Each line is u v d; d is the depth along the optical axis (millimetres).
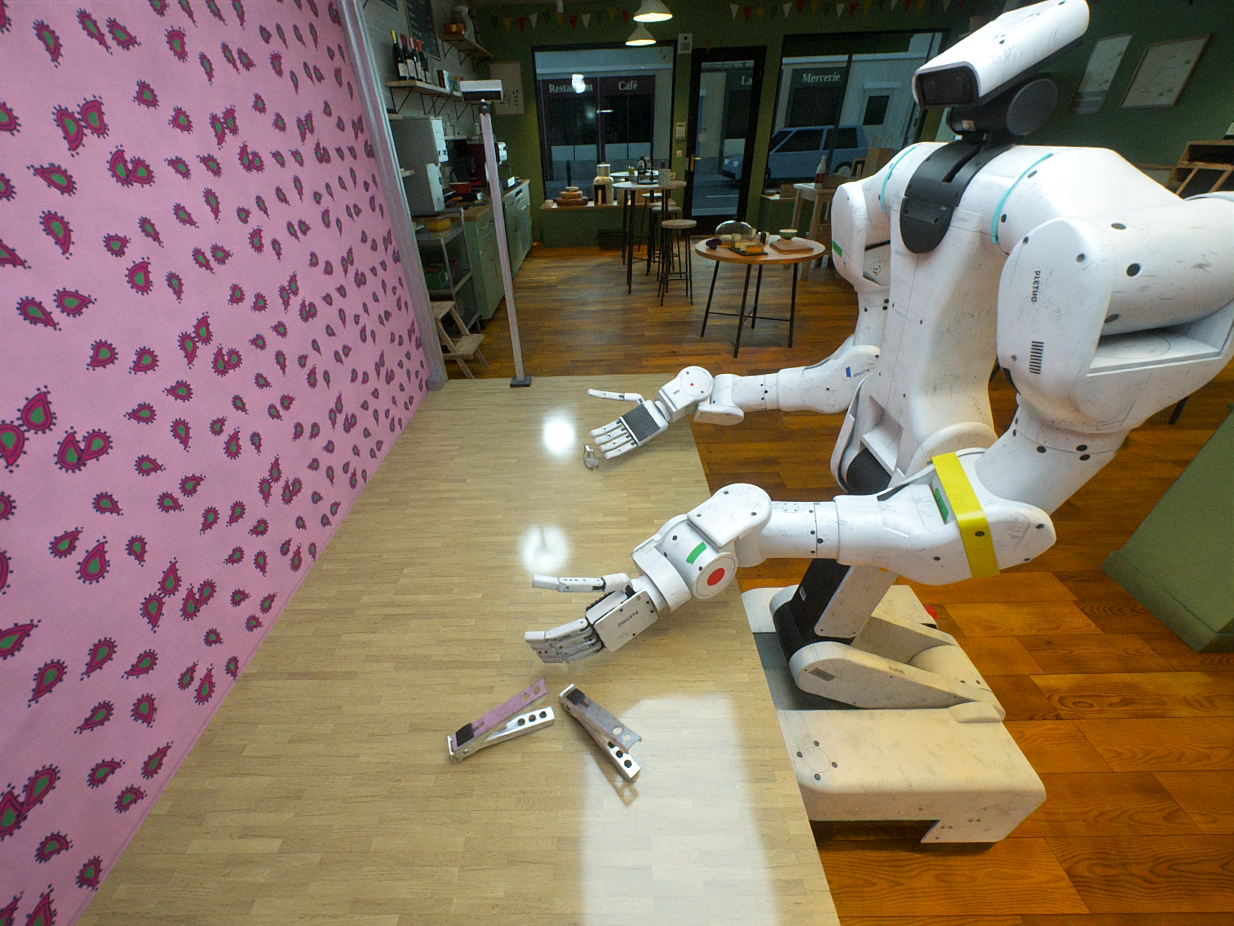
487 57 6260
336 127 981
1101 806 1219
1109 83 4644
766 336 3995
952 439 653
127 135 548
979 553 544
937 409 671
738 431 2770
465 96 1064
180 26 621
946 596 1768
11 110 441
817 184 4930
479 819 537
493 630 741
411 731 619
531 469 1093
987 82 473
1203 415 2745
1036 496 508
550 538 905
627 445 1070
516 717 580
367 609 782
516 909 473
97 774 499
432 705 646
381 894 486
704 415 1082
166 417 587
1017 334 459
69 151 488
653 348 3860
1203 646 1534
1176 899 1071
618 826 527
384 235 1183
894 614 1261
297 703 655
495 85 1059
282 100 816
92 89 511
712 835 518
